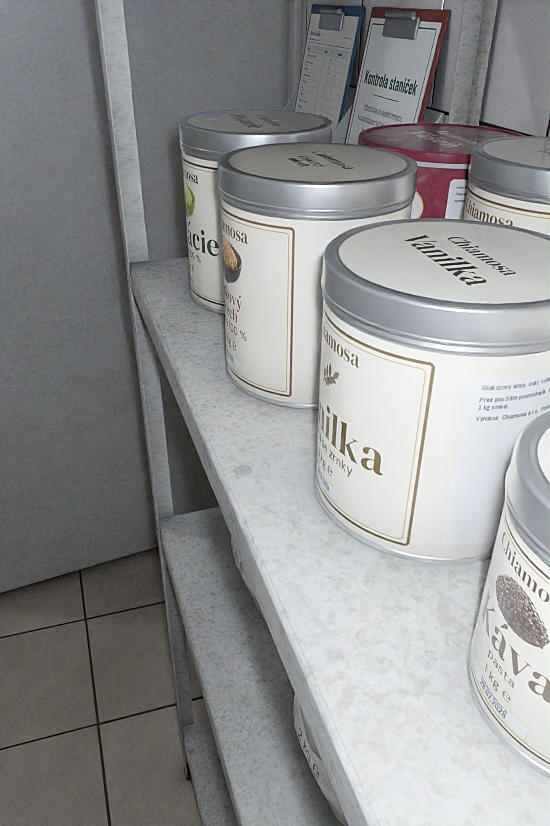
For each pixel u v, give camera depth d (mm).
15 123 1242
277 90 1416
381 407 343
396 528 375
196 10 1278
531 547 243
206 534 983
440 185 641
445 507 359
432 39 887
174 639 1159
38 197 1319
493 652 283
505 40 770
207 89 1356
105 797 1311
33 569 1747
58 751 1387
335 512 405
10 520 1647
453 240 383
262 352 509
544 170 475
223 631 834
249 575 407
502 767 280
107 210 1387
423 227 405
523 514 245
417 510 364
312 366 502
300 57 1342
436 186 643
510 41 762
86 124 1293
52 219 1350
